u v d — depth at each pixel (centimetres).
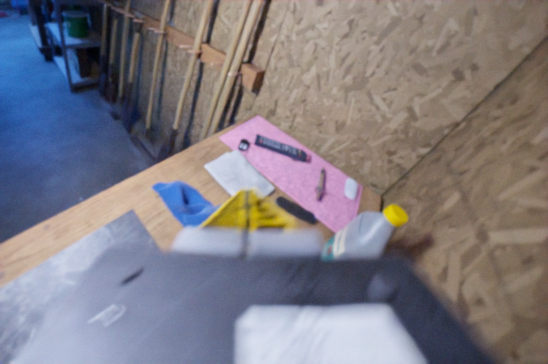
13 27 314.4
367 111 65.8
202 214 40.3
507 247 22.1
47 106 177.1
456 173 39.6
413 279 5.2
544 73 31.5
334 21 65.2
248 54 94.0
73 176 128.4
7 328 23.2
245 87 100.7
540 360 14.2
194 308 5.1
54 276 29.4
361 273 5.7
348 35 63.5
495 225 25.3
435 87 51.1
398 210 31.3
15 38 280.3
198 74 122.1
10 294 26.0
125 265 6.5
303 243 7.6
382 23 56.0
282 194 56.7
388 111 61.2
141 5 145.9
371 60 60.9
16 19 350.3
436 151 52.3
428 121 54.2
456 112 49.1
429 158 53.7
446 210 35.9
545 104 28.3
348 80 67.6
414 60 53.0
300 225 49.2
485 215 27.6
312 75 76.2
